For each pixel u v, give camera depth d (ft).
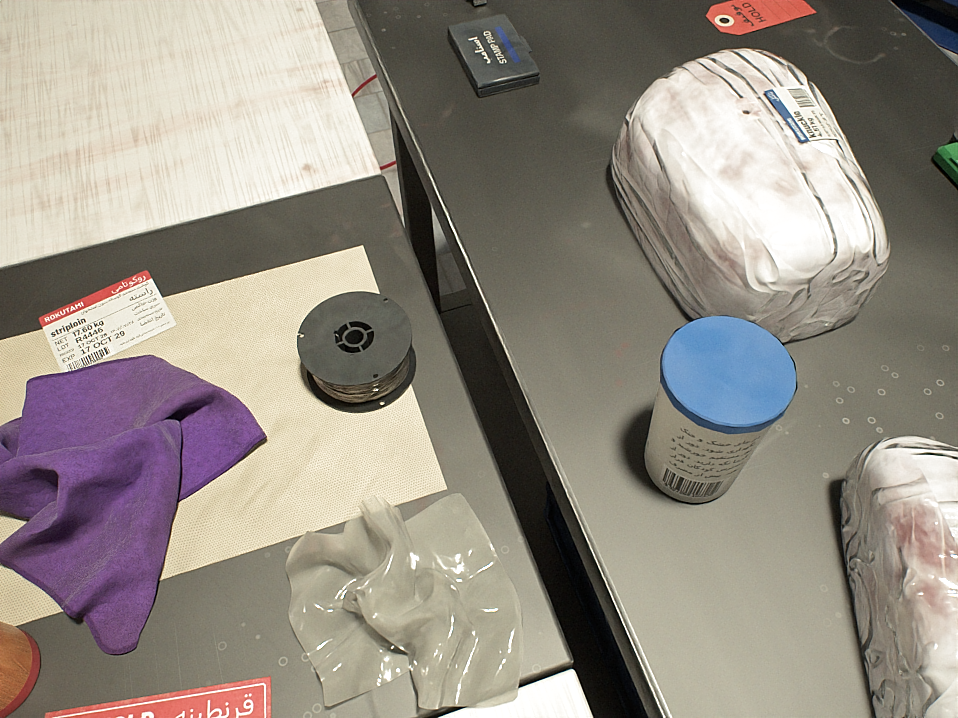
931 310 2.365
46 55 3.090
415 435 2.164
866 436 2.144
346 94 2.936
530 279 2.453
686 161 2.184
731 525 2.015
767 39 3.070
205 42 3.117
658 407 1.849
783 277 2.021
